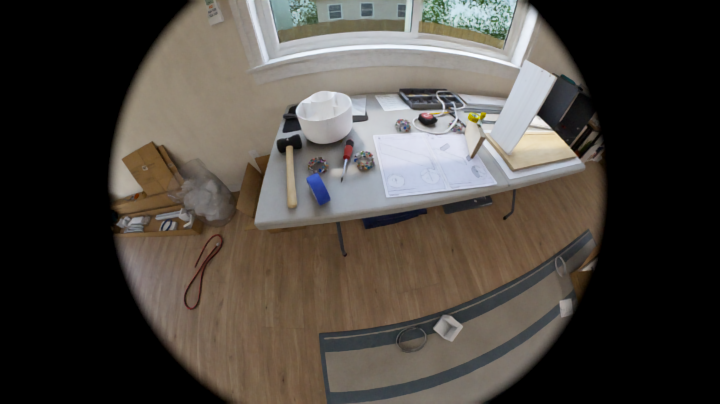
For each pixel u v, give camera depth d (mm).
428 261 1052
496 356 605
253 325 818
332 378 648
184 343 641
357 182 538
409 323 828
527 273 880
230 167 1237
